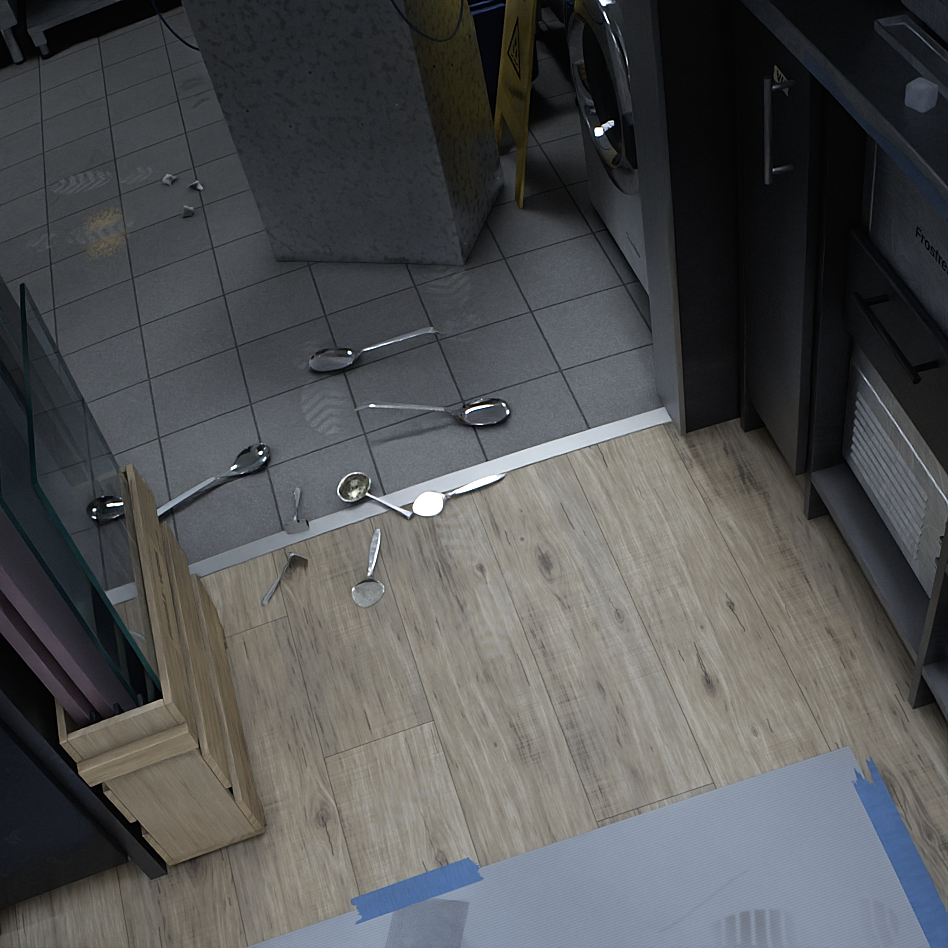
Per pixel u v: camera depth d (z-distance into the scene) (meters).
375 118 2.138
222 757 1.778
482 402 2.259
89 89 3.051
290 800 1.964
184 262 2.597
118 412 2.409
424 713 1.996
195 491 2.255
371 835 1.918
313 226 2.429
